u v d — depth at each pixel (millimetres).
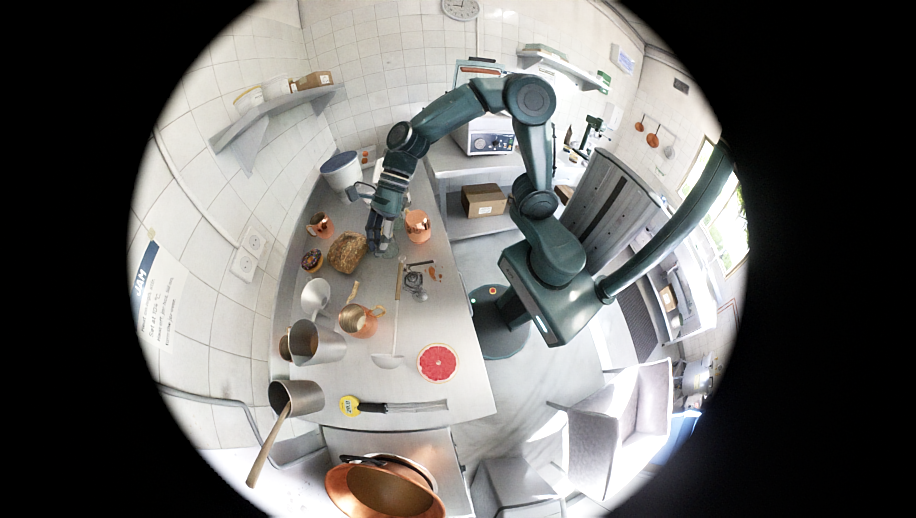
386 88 878
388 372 402
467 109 208
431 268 578
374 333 443
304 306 454
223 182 225
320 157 897
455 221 1583
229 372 153
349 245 551
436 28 511
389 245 642
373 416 325
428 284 548
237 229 305
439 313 495
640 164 1114
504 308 991
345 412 305
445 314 492
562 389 870
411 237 604
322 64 547
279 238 524
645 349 780
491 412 324
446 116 222
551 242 330
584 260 301
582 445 322
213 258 203
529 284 363
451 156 1015
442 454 329
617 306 1146
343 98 843
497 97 182
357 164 824
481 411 329
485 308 1091
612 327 1048
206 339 123
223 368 139
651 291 1113
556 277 320
